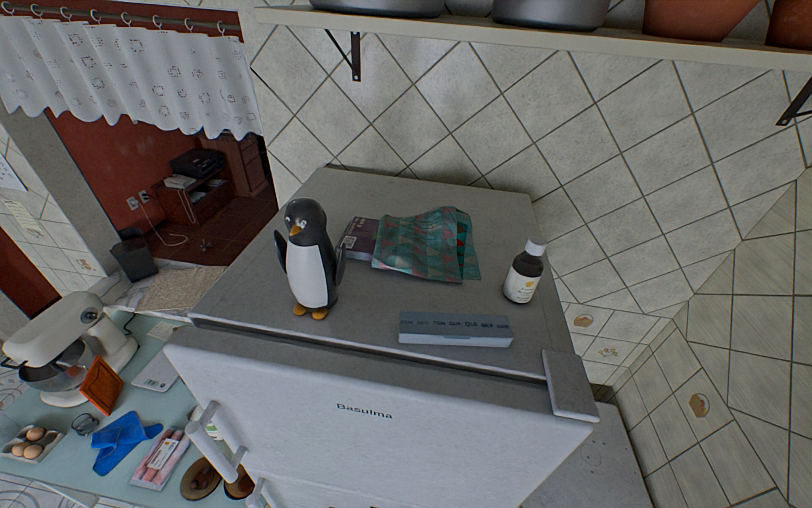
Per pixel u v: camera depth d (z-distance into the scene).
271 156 1.043
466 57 0.790
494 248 0.723
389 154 0.974
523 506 1.079
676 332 1.155
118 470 1.171
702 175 0.868
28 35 1.017
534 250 0.527
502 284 0.633
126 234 3.074
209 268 1.683
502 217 0.827
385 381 0.466
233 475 0.657
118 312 1.711
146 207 3.323
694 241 0.986
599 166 0.897
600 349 1.345
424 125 0.905
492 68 0.795
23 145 1.206
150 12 3.060
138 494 1.121
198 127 1.116
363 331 0.526
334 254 0.507
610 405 1.372
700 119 0.790
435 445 0.536
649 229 0.986
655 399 1.207
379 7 0.530
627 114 0.809
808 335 0.761
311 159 1.026
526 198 0.915
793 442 0.758
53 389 1.264
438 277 0.625
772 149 0.804
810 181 0.804
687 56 0.489
